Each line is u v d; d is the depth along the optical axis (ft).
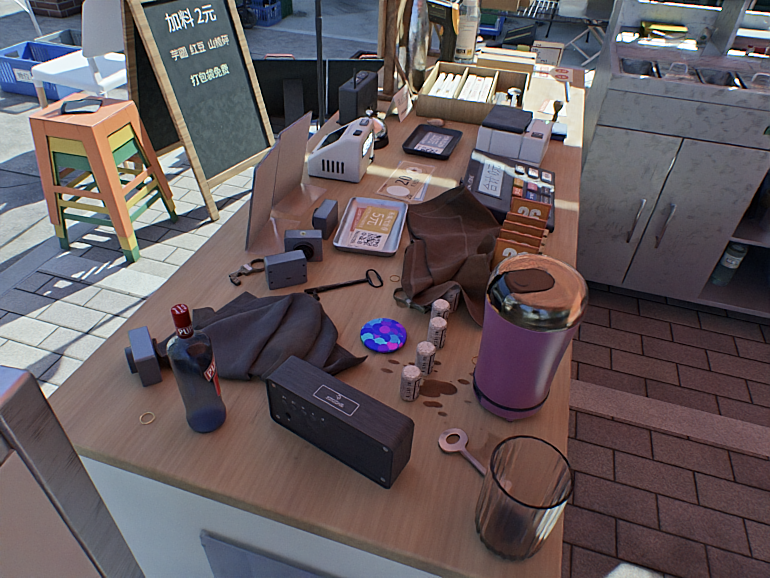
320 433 1.750
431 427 1.887
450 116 3.988
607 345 6.463
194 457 1.758
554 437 1.875
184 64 7.375
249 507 1.670
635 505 4.880
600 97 5.786
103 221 7.065
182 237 7.836
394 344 2.156
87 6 7.860
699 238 6.002
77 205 6.993
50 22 16.198
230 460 1.755
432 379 2.057
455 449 1.796
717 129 5.292
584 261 6.607
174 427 1.844
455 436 1.862
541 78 4.861
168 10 7.062
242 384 2.001
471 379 2.065
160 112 8.283
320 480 1.713
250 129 8.520
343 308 2.350
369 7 19.357
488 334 1.752
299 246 2.509
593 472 5.124
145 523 2.155
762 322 6.903
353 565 1.804
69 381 1.978
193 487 1.705
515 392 1.804
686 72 5.376
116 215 6.908
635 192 5.906
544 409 1.968
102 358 2.071
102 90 8.572
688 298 6.546
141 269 7.223
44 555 1.023
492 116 3.479
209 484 1.687
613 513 4.812
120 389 1.960
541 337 1.608
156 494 1.942
